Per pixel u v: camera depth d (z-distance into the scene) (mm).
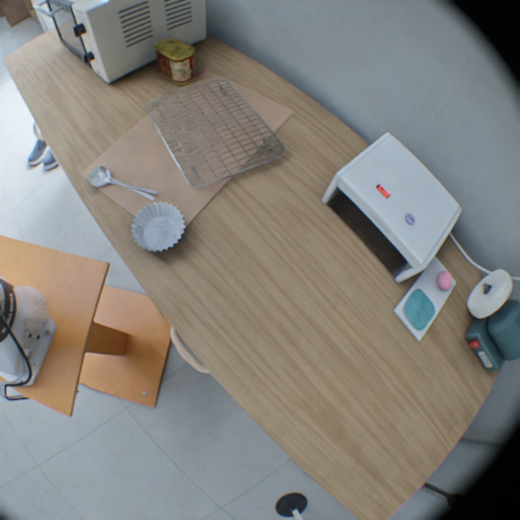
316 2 415
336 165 540
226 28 664
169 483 990
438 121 402
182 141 554
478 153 363
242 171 513
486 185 383
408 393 397
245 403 404
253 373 419
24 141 1589
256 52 660
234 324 443
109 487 968
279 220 499
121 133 567
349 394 403
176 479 998
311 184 524
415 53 345
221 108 585
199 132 562
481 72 262
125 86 620
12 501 872
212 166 534
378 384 406
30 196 1443
